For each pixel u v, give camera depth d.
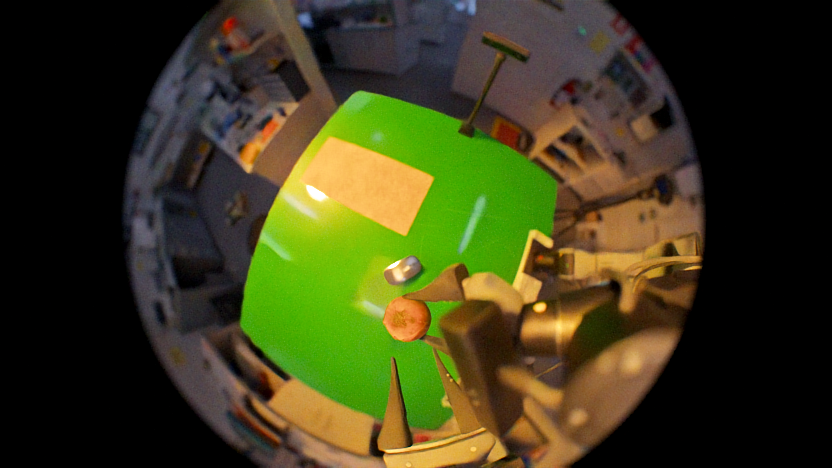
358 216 0.453
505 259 0.442
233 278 1.133
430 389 0.347
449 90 1.710
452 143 0.512
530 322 0.076
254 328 0.348
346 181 0.469
